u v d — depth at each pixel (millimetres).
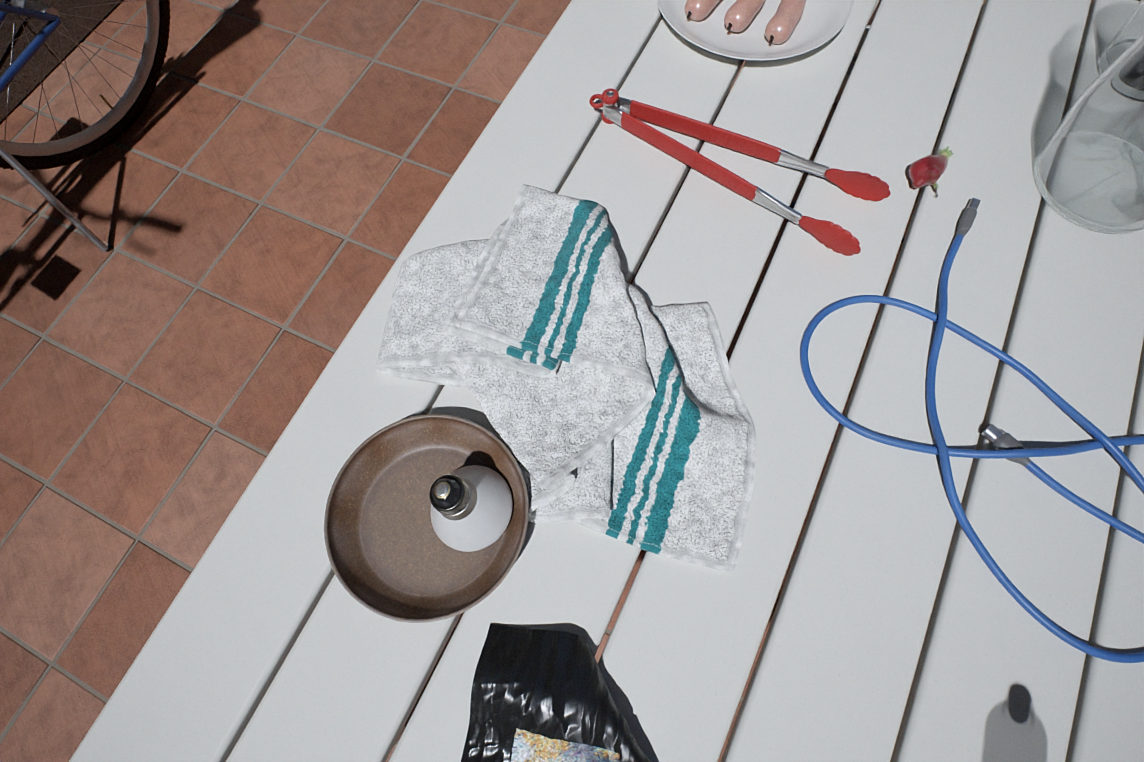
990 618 441
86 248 1498
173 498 1261
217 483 1267
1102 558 452
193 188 1548
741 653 441
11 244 1514
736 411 500
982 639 436
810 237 561
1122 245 543
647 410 489
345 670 450
